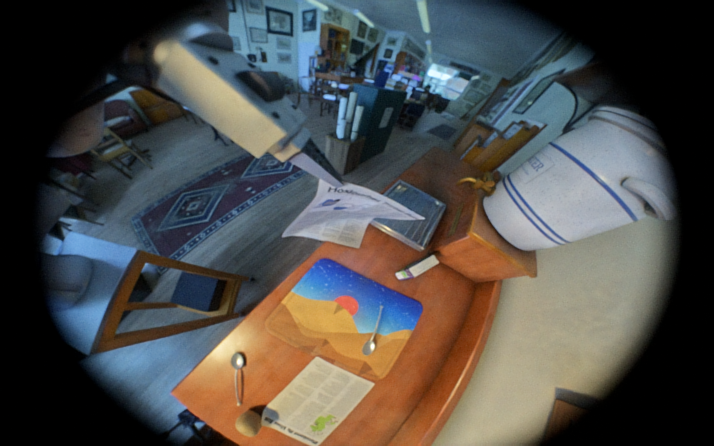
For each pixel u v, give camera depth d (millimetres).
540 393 96
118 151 866
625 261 109
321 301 301
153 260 301
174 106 2038
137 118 1481
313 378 209
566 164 127
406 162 2269
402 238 409
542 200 169
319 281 324
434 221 471
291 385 193
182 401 119
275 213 1354
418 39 3649
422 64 5189
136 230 926
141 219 992
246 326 242
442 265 404
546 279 235
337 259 363
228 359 196
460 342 272
